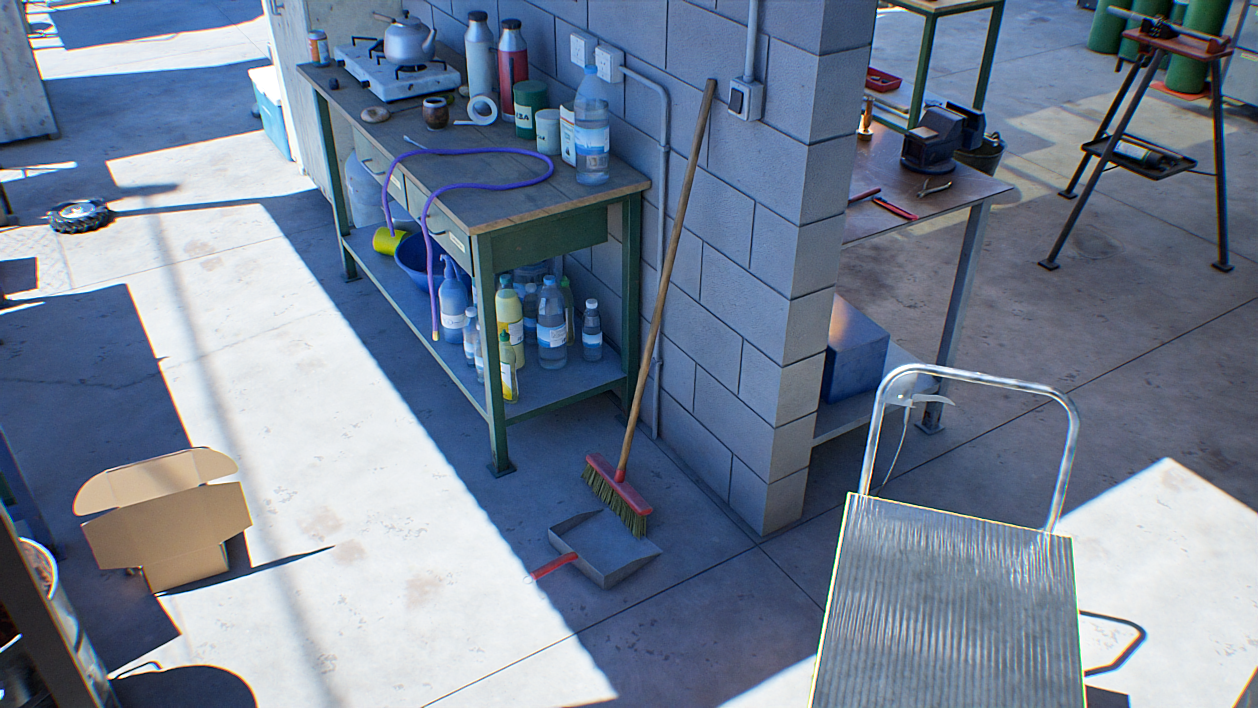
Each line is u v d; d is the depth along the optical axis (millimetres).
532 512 2926
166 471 2486
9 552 1676
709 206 2564
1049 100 5842
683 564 2764
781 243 2353
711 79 2362
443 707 2370
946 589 1862
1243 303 3959
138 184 4742
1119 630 2582
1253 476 3090
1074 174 4652
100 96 5724
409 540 2825
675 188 2678
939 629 1784
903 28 6988
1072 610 1822
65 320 3747
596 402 3368
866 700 1658
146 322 3742
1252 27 5397
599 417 3301
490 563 2757
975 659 1729
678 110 2552
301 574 2712
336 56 3490
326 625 2569
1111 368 3570
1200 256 4280
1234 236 4442
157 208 4532
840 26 2039
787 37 2110
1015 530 1992
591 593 2673
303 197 4637
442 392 3403
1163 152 4105
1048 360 3607
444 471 3070
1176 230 4480
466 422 3270
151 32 6747
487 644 2527
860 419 2996
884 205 2639
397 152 2902
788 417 2630
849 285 4029
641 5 2546
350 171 4021
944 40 6774
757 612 2625
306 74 3456
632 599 2657
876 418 2104
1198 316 3872
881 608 1824
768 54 2187
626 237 2883
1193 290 4038
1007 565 1914
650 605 2641
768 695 2411
